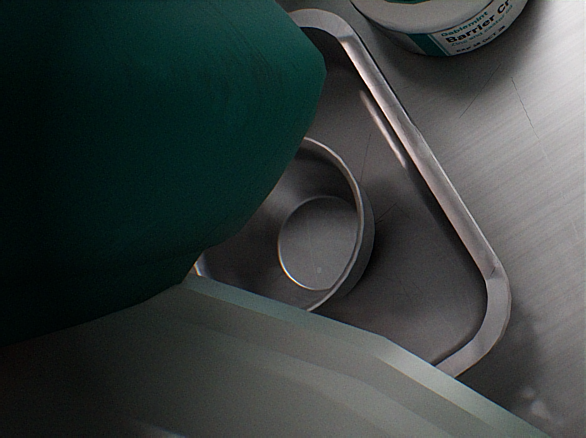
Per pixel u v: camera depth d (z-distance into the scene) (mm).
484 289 374
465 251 379
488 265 342
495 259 342
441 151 393
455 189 388
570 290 369
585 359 363
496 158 386
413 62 403
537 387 365
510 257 377
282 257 394
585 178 376
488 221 382
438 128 395
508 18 386
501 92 391
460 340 374
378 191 394
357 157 399
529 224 378
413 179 391
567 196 376
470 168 388
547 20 392
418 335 379
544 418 362
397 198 392
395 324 382
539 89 387
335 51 393
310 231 393
